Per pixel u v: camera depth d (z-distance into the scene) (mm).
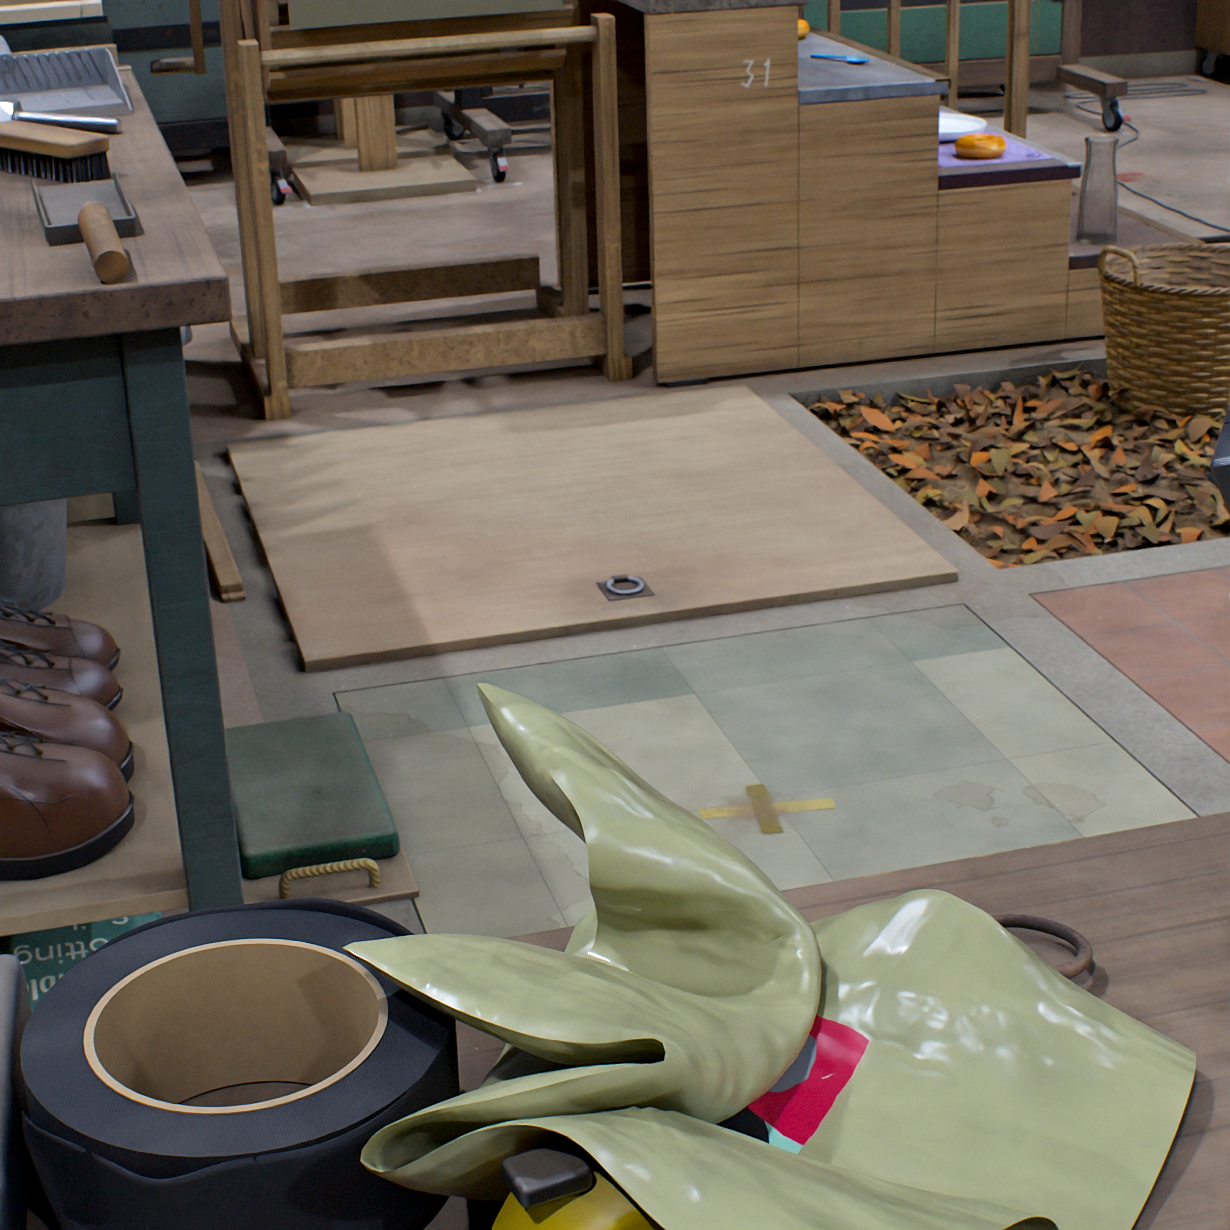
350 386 4159
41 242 1869
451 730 2778
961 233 4118
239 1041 632
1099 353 4210
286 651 3022
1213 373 3848
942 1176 576
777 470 3590
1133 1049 614
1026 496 3580
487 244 5179
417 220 5439
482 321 4551
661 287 3999
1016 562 3332
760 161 3957
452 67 3959
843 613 3083
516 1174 483
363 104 5768
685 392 3996
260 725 2710
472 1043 656
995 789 2585
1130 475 3638
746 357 4097
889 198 4052
